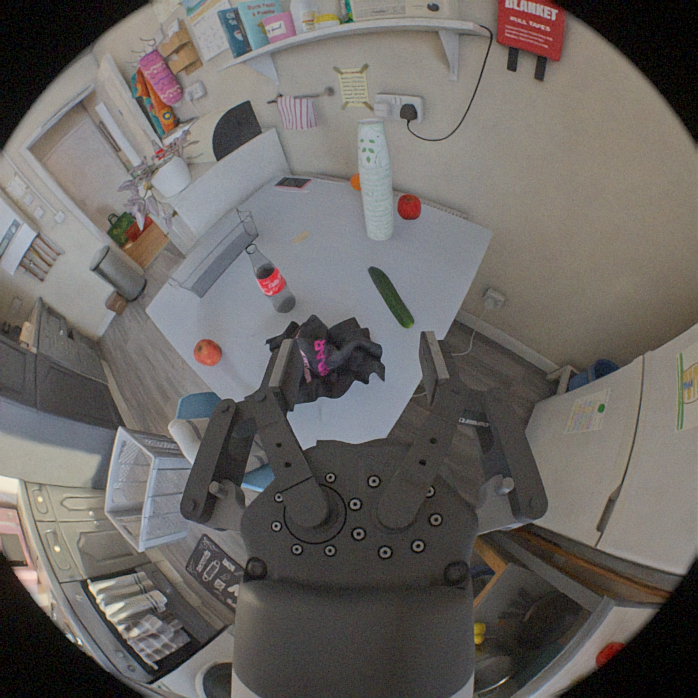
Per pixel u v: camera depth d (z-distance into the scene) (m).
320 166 0.919
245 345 0.593
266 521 0.068
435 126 0.520
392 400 0.495
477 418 0.099
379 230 0.627
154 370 1.524
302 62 0.449
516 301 0.939
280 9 0.226
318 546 0.062
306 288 0.631
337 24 0.237
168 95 0.593
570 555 0.476
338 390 0.492
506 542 0.708
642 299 0.442
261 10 0.202
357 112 0.594
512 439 0.079
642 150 0.158
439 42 0.260
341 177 0.925
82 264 1.350
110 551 0.654
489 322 1.185
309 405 0.514
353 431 0.482
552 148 0.361
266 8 0.202
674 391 0.226
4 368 0.395
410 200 0.640
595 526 0.293
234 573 0.938
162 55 0.380
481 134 0.463
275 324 0.603
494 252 0.815
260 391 0.110
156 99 0.619
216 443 0.091
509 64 0.223
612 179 0.292
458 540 0.058
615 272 0.481
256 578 0.054
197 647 0.470
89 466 0.904
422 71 0.368
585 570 0.478
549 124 0.310
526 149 0.417
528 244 0.680
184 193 0.663
